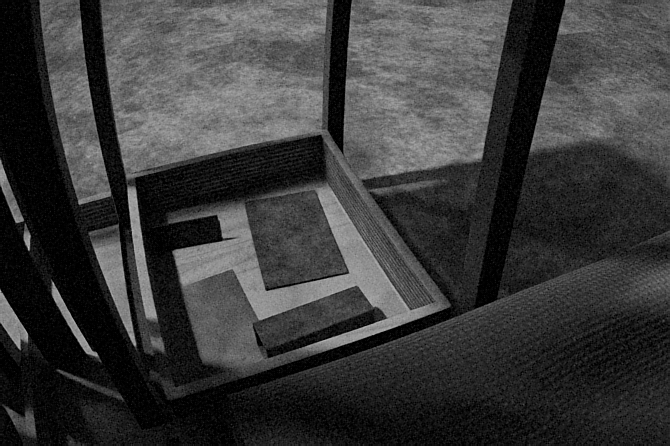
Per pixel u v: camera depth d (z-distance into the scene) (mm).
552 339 367
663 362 394
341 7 646
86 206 522
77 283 237
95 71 466
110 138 519
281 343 473
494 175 433
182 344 472
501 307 391
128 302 484
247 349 494
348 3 650
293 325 493
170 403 364
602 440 335
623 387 369
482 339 357
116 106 847
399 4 1517
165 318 488
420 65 1218
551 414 337
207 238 588
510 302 397
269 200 676
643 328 402
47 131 189
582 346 373
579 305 396
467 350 347
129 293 506
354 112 1005
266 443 257
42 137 188
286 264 598
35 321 341
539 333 368
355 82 1098
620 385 369
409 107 1060
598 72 1391
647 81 1416
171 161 770
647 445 337
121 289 493
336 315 519
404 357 336
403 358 335
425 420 301
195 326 493
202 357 468
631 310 407
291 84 1041
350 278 612
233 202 659
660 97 1352
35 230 302
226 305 529
